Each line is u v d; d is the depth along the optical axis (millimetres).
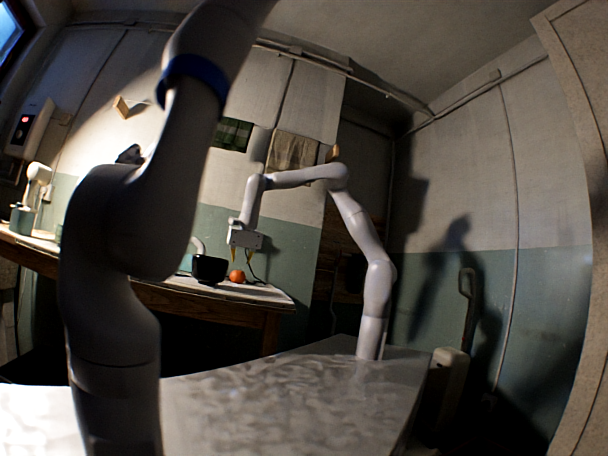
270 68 1280
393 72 1560
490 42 1021
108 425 107
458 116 1473
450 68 1361
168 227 156
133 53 979
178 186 162
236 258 1136
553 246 779
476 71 1297
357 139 2106
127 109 949
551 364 641
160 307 606
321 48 1421
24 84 638
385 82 1688
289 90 1310
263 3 216
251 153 1204
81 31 808
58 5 556
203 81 172
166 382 353
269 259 1192
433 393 1007
